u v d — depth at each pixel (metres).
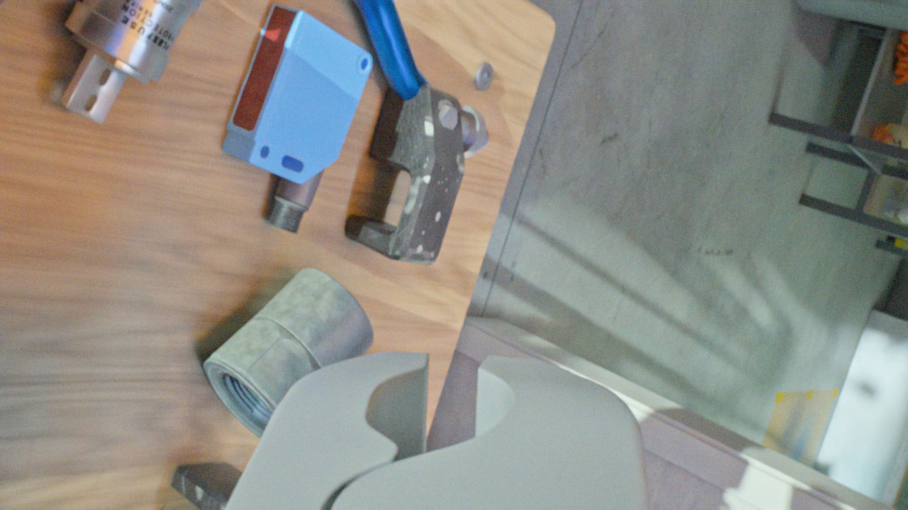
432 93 0.381
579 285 2.368
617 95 2.223
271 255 0.368
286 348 0.343
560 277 2.276
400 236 0.379
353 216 0.395
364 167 0.395
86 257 0.303
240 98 0.331
